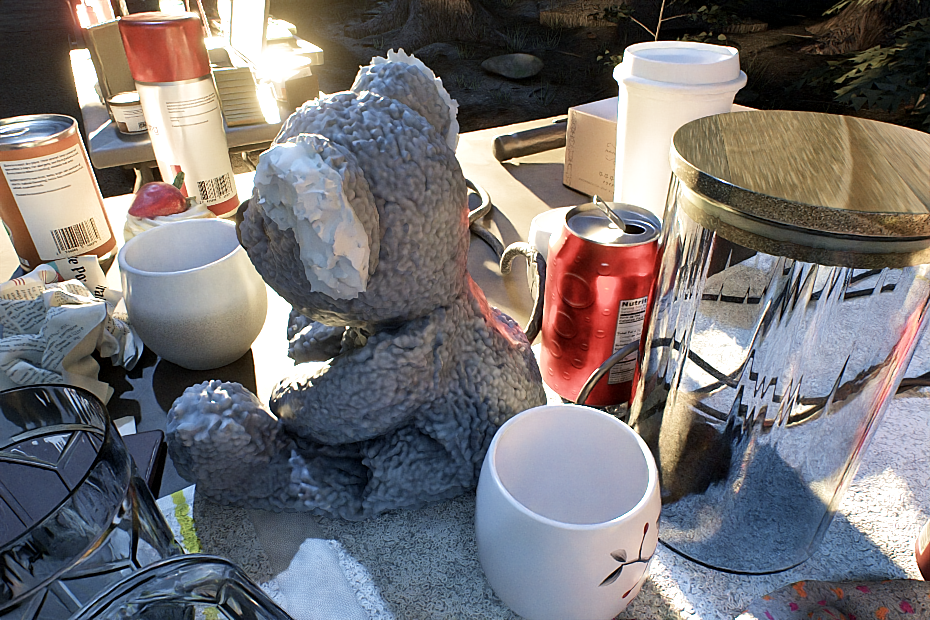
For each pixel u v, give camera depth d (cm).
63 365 35.5
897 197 19.1
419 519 30.9
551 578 22.4
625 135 48.1
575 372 35.6
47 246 50.3
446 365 28.7
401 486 29.0
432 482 28.8
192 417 28.0
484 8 621.0
